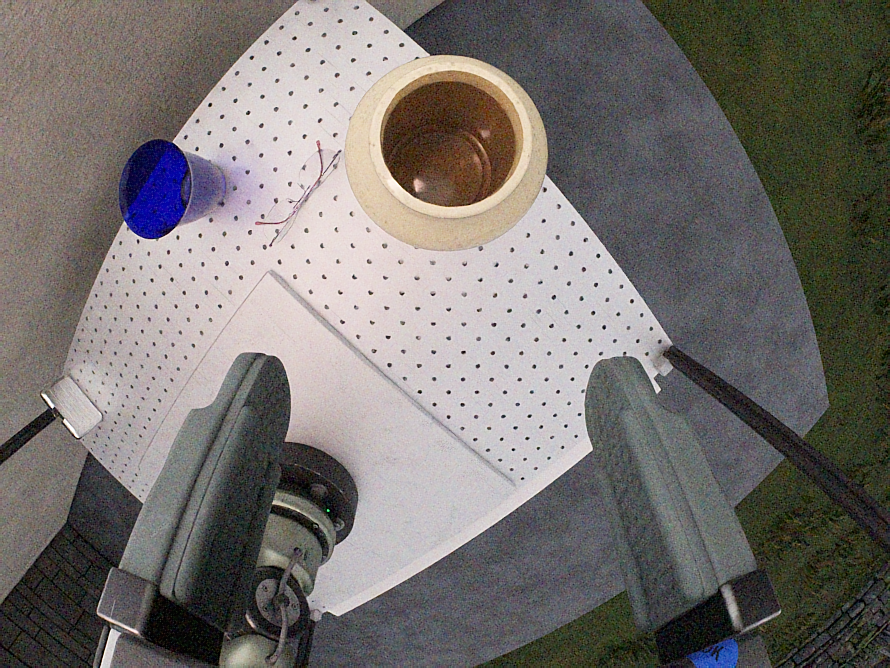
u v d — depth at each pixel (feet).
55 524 4.068
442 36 3.103
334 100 1.231
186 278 1.388
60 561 4.072
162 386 1.529
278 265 1.409
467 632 5.936
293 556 1.142
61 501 3.922
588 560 5.439
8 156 0.715
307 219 1.364
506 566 5.306
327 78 1.200
